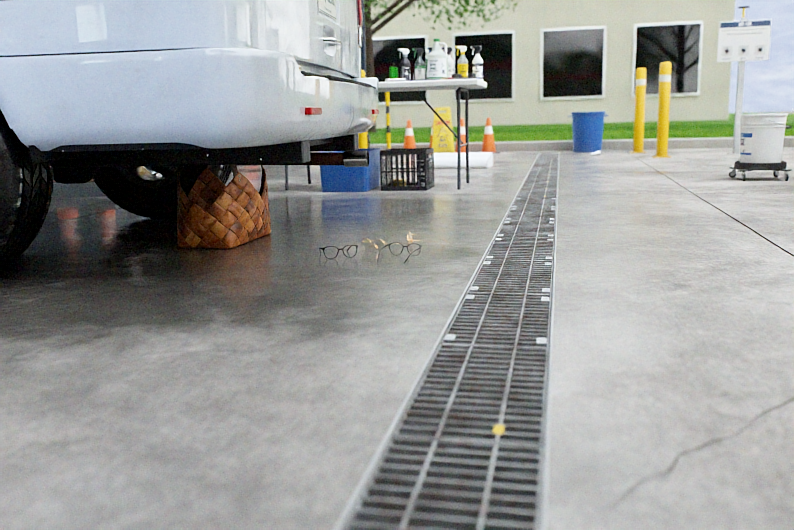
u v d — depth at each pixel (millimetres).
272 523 955
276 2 2327
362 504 1012
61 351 1695
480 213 3880
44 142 2157
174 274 2518
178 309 2048
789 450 1116
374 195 4880
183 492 1040
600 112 9206
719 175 5649
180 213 3008
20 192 2257
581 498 997
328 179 5149
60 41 2068
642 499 989
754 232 3049
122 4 2021
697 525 924
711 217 3501
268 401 1368
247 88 2032
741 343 1627
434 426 1261
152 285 2357
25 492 1050
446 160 7147
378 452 1140
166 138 2113
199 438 1215
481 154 7247
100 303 2139
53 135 2145
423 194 4872
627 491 1003
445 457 1149
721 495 993
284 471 1095
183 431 1244
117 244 3177
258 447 1177
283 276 2445
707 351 1581
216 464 1122
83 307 2097
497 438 1185
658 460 1098
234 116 2038
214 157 2593
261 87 2068
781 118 5063
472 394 1373
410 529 931
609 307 1959
